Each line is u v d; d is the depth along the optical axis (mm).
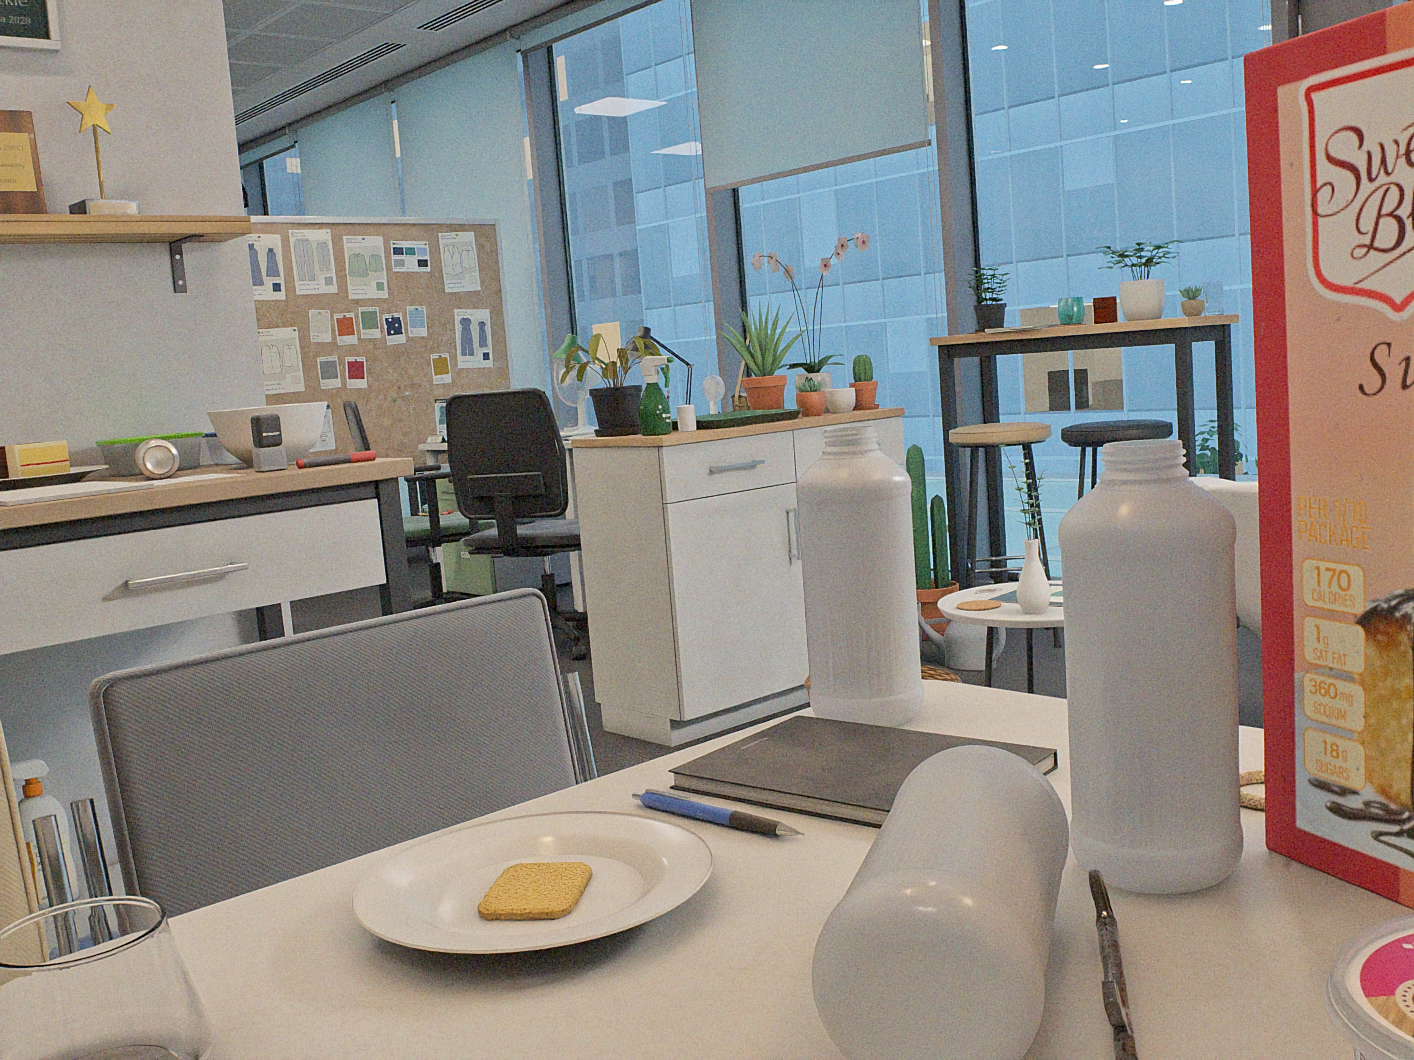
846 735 932
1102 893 594
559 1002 593
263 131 9107
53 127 2410
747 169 5868
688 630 3525
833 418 3861
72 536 1908
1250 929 609
